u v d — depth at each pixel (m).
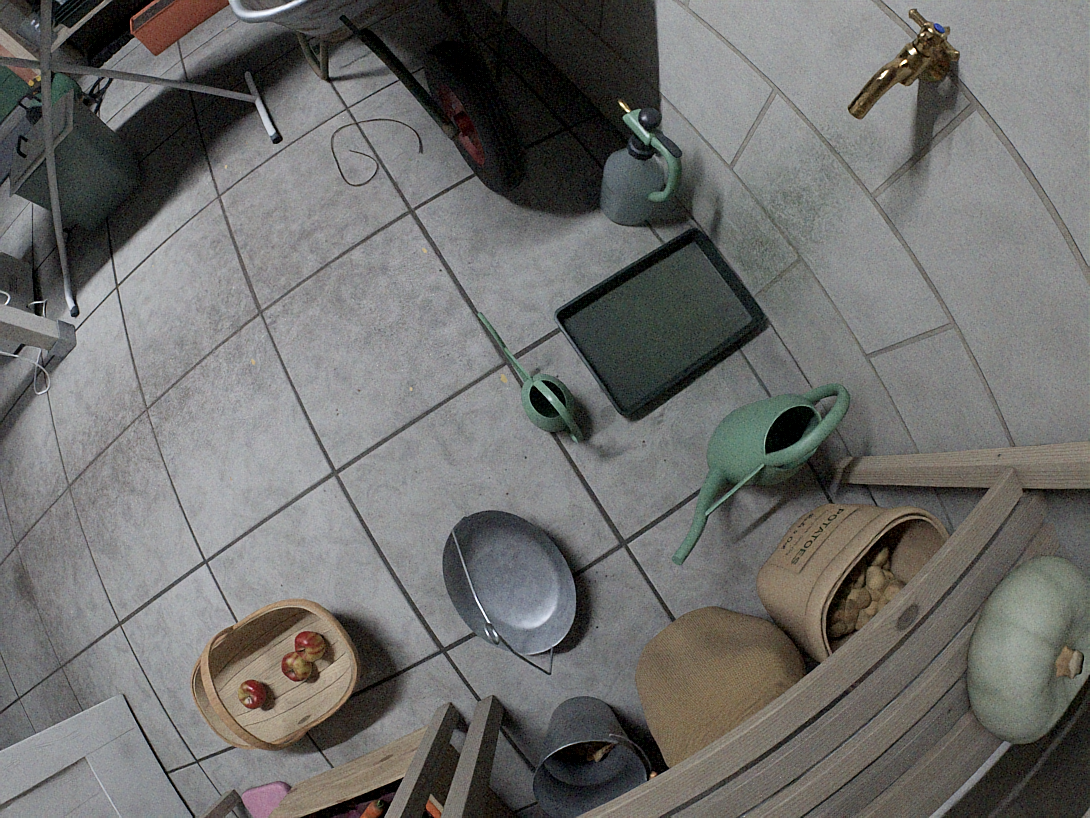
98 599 0.884
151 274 1.013
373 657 0.873
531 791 0.822
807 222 0.676
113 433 0.950
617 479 0.922
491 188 0.941
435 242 1.000
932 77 0.324
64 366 0.983
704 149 0.802
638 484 0.919
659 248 0.951
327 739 0.842
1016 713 0.275
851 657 0.395
